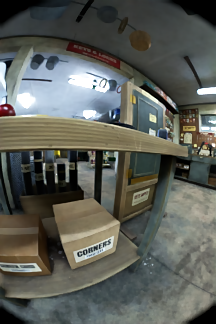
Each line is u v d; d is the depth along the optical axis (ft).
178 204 4.554
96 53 3.195
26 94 7.802
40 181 2.756
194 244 1.861
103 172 11.411
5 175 2.833
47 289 0.582
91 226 1.308
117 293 0.981
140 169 3.177
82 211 1.661
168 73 4.871
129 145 0.462
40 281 0.671
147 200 3.980
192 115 8.345
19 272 0.593
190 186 7.240
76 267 1.102
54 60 3.520
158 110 3.295
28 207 2.259
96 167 2.787
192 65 3.025
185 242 2.077
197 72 3.398
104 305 0.700
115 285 1.183
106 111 16.029
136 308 0.576
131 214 3.530
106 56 3.492
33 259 0.727
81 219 1.443
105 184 7.644
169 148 0.697
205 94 5.256
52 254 1.278
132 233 2.723
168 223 3.203
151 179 3.658
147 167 3.372
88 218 1.488
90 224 1.350
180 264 1.387
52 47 2.455
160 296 0.724
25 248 0.778
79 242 1.057
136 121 2.749
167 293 0.740
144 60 4.251
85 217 1.505
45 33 1.687
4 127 0.196
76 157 3.129
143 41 1.891
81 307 0.607
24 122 0.230
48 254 1.250
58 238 1.716
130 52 3.753
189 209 3.909
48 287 0.622
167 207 4.391
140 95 2.685
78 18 0.926
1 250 0.551
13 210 3.033
